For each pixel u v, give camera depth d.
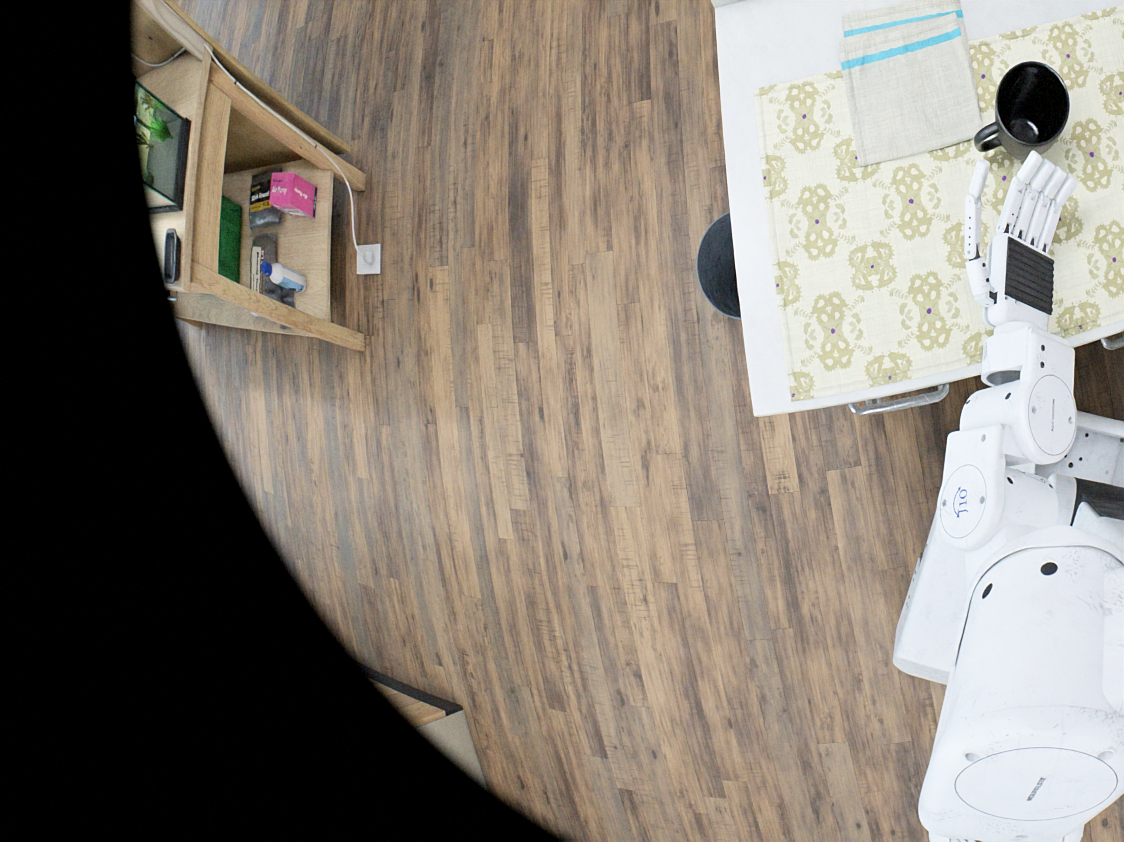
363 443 1.504
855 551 1.456
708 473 1.540
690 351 1.666
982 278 0.691
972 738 0.222
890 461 1.549
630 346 1.671
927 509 1.493
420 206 1.827
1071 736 0.208
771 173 0.915
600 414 1.597
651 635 1.351
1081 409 1.565
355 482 1.444
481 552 1.409
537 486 1.507
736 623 1.376
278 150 1.660
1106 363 1.605
